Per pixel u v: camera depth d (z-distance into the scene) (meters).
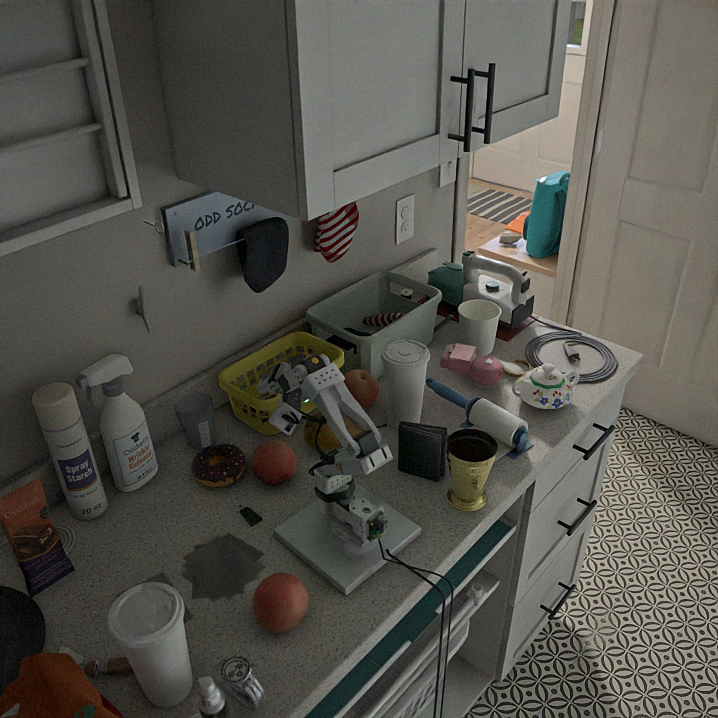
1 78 0.890
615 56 2.313
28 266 1.053
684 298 2.503
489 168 5.167
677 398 2.690
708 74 2.136
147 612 0.837
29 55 0.930
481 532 1.183
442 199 1.845
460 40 1.131
